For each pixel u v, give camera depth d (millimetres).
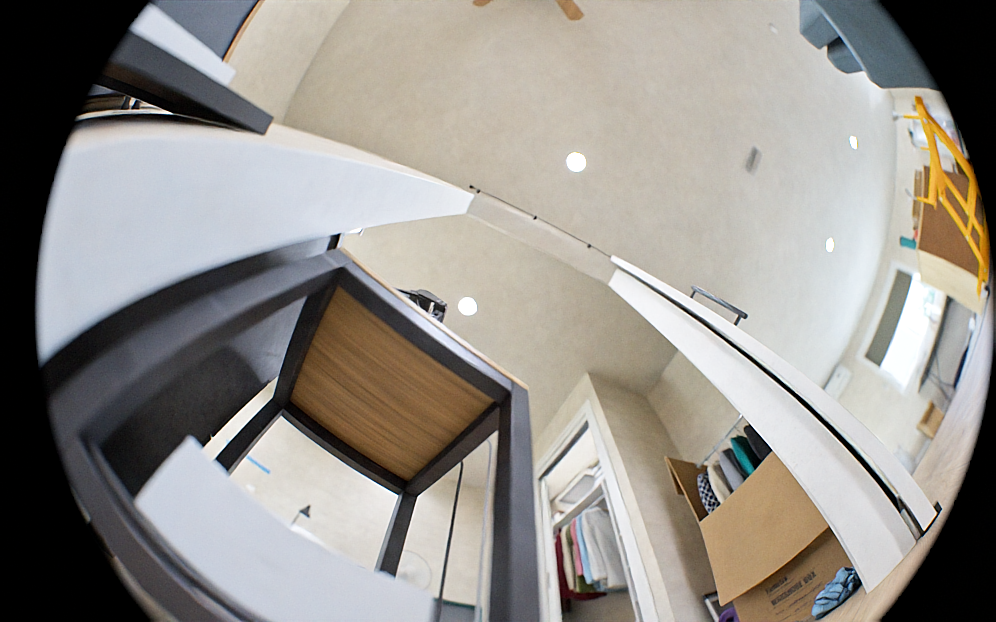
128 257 75
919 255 505
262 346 451
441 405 543
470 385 527
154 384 101
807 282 2304
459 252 2254
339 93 1755
